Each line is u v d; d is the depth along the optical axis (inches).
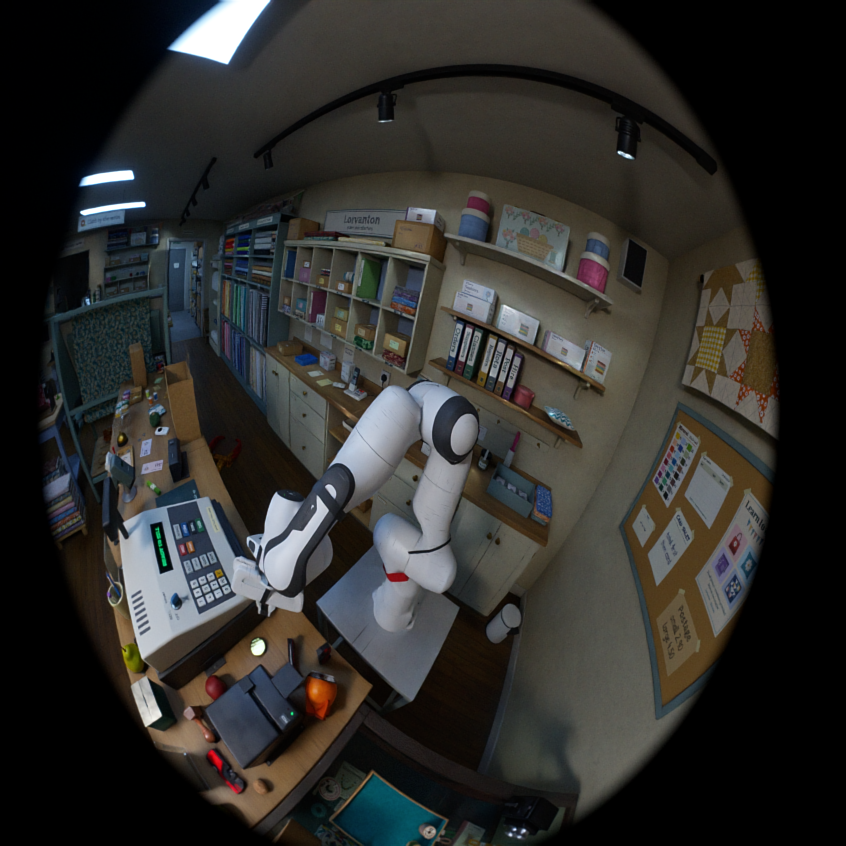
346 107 29.70
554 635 34.90
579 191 31.43
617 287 35.98
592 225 35.67
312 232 68.72
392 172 58.64
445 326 62.09
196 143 27.86
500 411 58.78
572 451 49.82
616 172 19.43
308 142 43.25
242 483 72.09
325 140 42.77
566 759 9.68
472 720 32.50
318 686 14.03
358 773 13.86
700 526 10.38
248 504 66.55
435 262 51.75
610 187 23.69
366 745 18.46
